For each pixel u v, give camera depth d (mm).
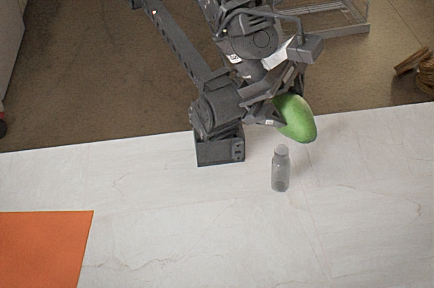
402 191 1006
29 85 2455
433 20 2785
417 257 895
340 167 1058
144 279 878
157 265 898
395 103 2281
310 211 976
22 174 1068
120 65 2556
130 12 2941
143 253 917
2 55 2352
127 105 2323
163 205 997
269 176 1045
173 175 1054
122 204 1001
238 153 1047
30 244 935
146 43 2697
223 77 1015
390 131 1133
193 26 2809
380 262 890
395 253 902
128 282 875
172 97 2357
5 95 2403
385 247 912
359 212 971
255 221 962
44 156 1106
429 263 886
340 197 999
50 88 2433
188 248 922
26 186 1043
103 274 888
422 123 1149
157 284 871
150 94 2378
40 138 2177
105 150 1114
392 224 948
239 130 1059
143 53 2629
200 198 1007
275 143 1115
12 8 2569
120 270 893
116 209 993
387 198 994
